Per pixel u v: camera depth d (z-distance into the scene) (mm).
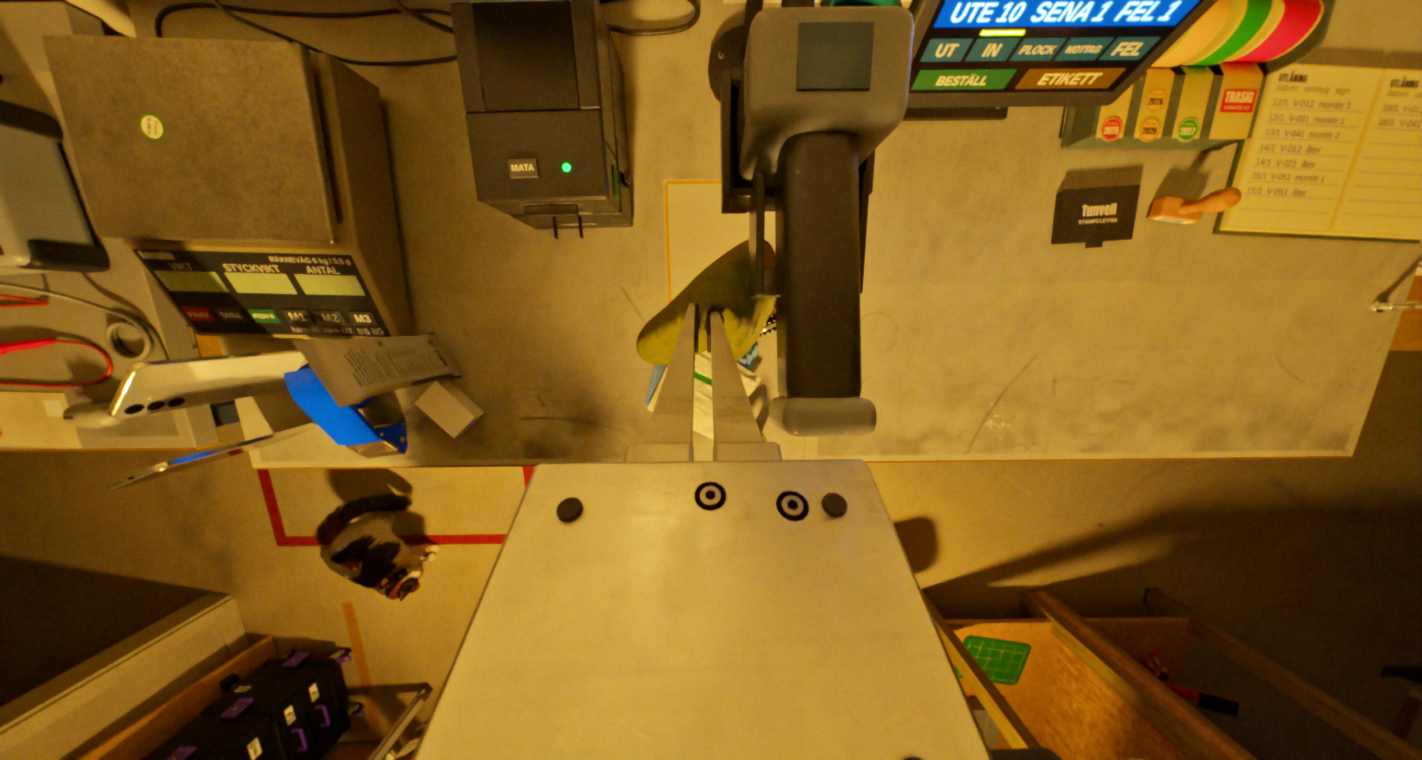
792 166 146
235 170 401
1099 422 565
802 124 140
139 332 525
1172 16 324
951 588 1654
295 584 1637
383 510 1428
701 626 70
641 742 58
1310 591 1664
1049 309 532
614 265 517
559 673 64
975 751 57
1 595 1642
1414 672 1742
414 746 455
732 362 161
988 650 1525
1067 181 499
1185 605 1676
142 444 566
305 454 570
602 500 90
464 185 497
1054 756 72
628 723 59
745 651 67
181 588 1638
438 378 493
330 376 367
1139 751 1236
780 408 149
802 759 56
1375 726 1099
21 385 545
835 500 89
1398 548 1623
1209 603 1674
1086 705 1411
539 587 75
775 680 64
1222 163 495
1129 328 537
